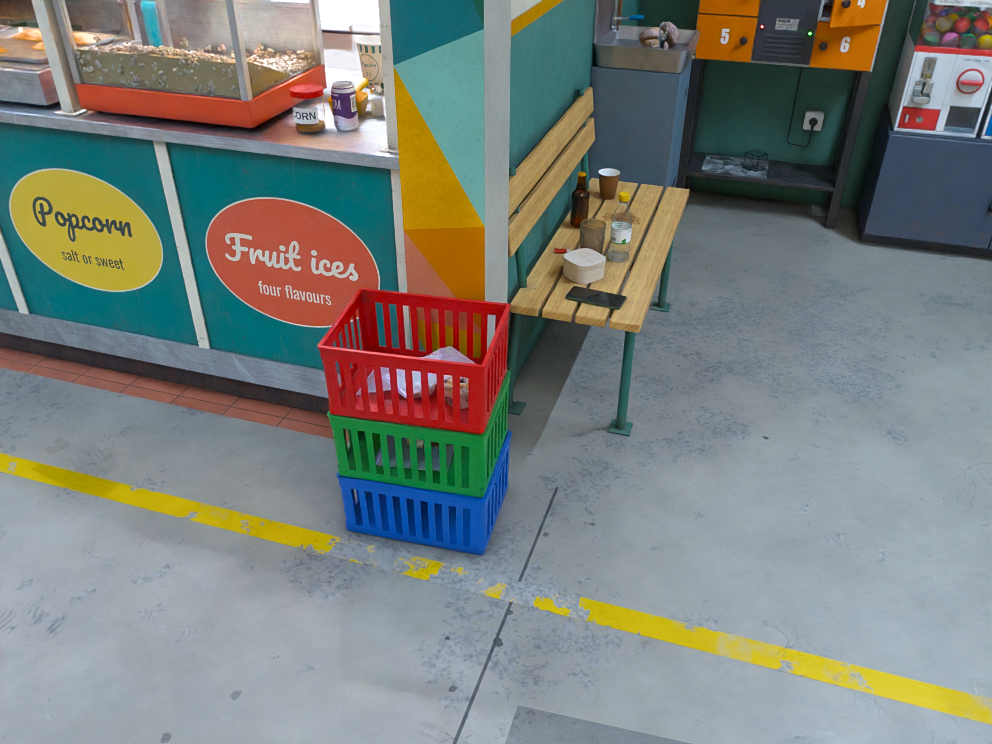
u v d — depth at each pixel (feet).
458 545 7.319
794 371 9.776
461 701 6.133
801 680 6.286
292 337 8.495
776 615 6.796
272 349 8.669
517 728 5.952
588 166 11.239
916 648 6.529
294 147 7.204
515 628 6.684
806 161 13.671
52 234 8.785
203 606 6.865
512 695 6.176
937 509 7.837
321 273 7.949
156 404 9.211
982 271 11.926
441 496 7.026
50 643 6.556
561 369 9.804
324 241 7.743
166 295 8.737
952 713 6.054
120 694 6.178
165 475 8.223
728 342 10.311
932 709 6.081
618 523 7.676
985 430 8.844
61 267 9.002
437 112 6.448
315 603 6.892
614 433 8.786
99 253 8.717
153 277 8.657
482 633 6.643
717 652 6.492
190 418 8.999
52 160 8.258
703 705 6.109
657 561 7.286
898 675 6.324
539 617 6.776
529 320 9.757
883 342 10.317
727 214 13.613
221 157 7.613
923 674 6.332
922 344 10.279
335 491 8.032
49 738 5.883
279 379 8.822
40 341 9.910
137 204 8.213
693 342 10.310
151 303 8.867
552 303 8.032
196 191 7.904
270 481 8.151
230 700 6.137
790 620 6.754
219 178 7.743
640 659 6.440
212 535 7.540
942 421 8.974
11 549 7.393
